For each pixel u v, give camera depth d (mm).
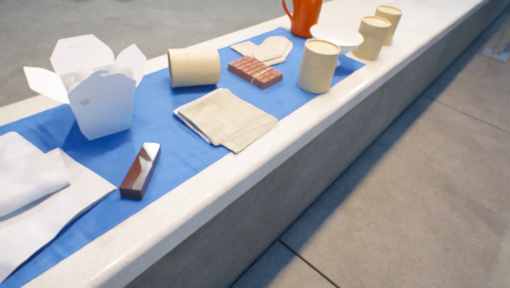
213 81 718
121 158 543
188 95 706
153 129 608
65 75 565
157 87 716
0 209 422
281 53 897
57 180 458
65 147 548
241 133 619
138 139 583
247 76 772
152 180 515
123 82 514
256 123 648
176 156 562
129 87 531
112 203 474
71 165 517
